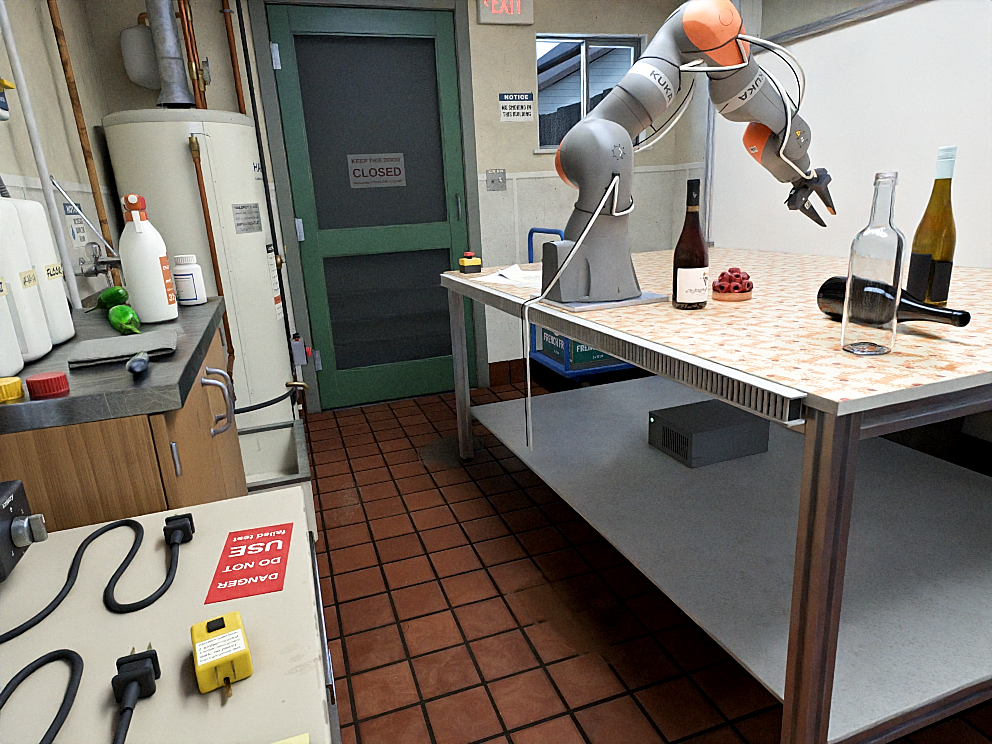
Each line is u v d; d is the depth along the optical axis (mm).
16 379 835
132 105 2900
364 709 1453
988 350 1042
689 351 1139
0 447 811
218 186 2562
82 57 2565
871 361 1018
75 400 825
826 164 2314
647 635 1640
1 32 1758
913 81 1985
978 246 1876
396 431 3171
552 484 1977
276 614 618
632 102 1581
